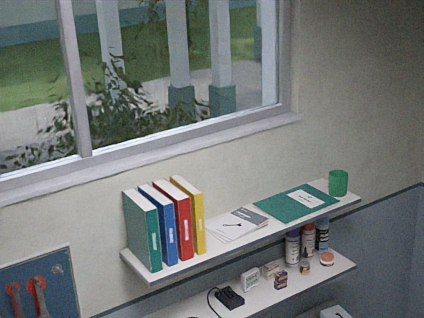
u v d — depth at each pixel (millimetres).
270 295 2473
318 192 2534
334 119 2609
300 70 2405
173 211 2029
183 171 2252
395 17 2606
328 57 2466
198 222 2106
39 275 2042
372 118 2746
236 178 2410
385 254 3170
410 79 2802
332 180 2490
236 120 2375
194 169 2277
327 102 2550
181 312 2398
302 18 2321
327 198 2483
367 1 2481
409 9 2638
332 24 2417
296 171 2587
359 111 2681
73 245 2095
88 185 2048
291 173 2574
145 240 2035
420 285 3330
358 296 3163
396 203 3071
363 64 2594
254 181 2470
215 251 2181
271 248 2664
